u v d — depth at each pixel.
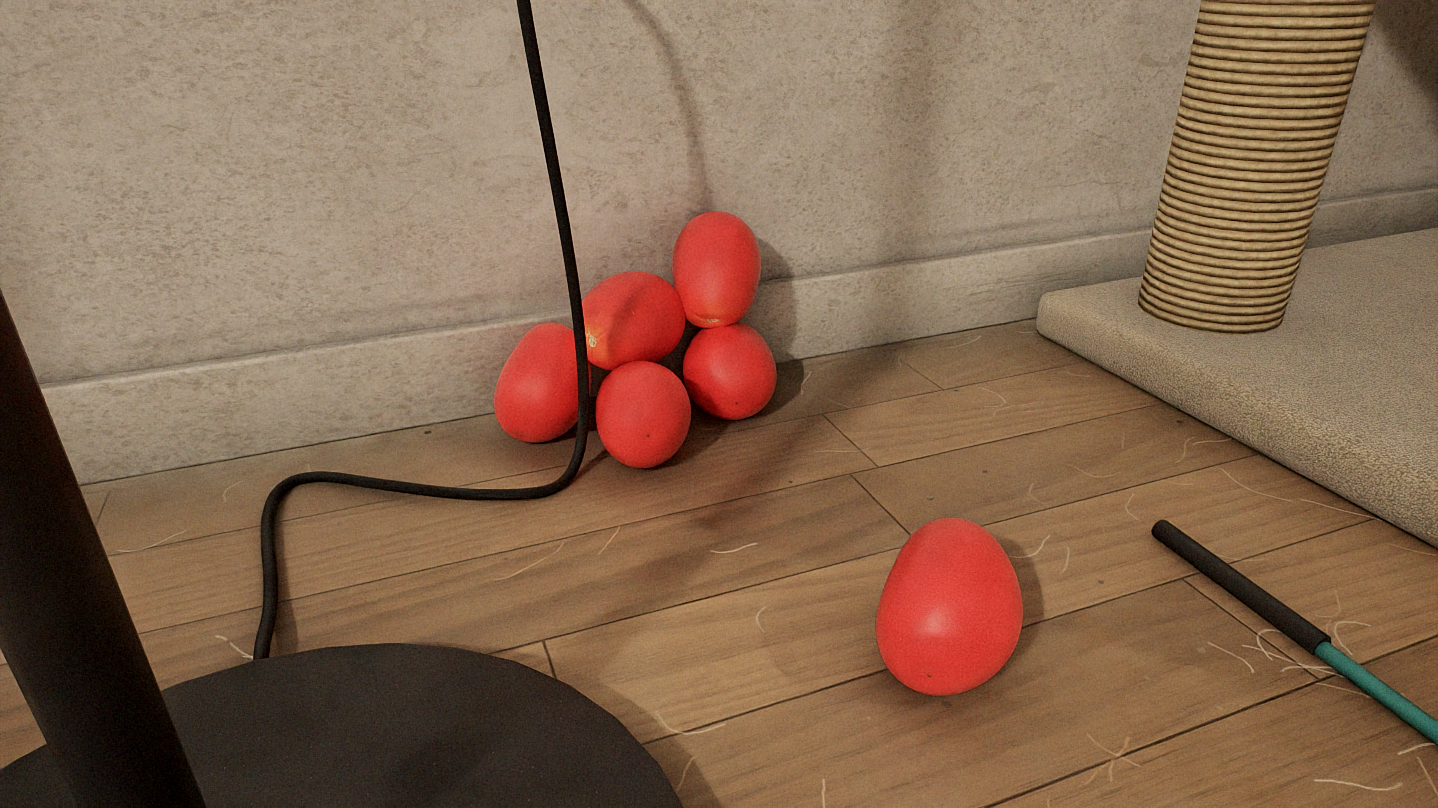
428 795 0.291
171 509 0.477
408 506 0.477
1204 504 0.471
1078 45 0.626
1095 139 0.665
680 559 0.434
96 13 0.422
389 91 0.480
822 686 0.359
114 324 0.479
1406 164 0.803
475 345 0.545
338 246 0.504
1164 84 0.667
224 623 0.396
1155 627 0.387
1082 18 0.618
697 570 0.426
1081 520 0.459
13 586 0.168
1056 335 0.651
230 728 0.319
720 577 0.421
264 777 0.298
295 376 0.514
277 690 0.336
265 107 0.463
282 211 0.486
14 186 0.438
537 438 0.522
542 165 0.526
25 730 0.343
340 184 0.491
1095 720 0.342
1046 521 0.459
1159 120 0.680
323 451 0.530
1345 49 0.506
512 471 0.508
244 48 0.449
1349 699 0.350
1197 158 0.556
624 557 0.436
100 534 0.457
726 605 0.403
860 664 0.369
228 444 0.516
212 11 0.437
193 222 0.473
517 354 0.517
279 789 0.293
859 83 0.577
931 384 0.602
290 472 0.510
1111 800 0.310
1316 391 0.509
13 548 0.166
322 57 0.463
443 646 0.360
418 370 0.539
